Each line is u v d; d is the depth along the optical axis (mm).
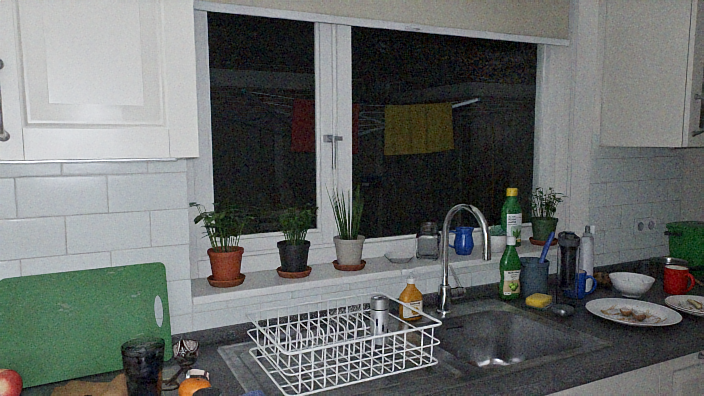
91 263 1402
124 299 1410
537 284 1944
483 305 1874
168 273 1491
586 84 2204
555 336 1637
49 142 1026
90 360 1347
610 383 1477
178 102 1123
